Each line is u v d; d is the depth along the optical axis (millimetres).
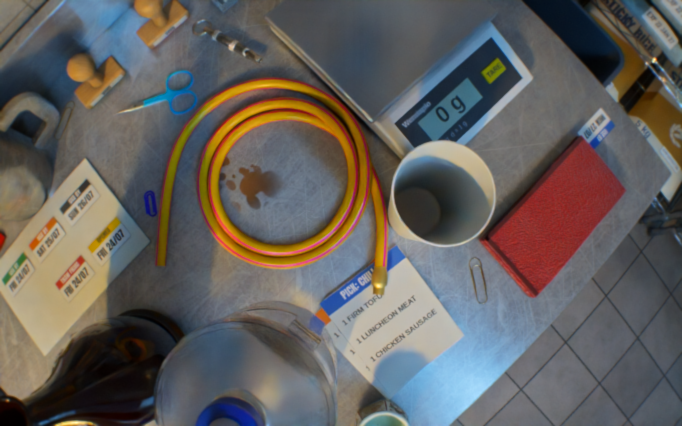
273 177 519
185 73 526
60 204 512
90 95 506
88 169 515
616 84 1214
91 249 508
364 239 516
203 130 522
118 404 353
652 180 524
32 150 473
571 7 848
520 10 536
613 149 526
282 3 476
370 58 472
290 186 519
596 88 531
